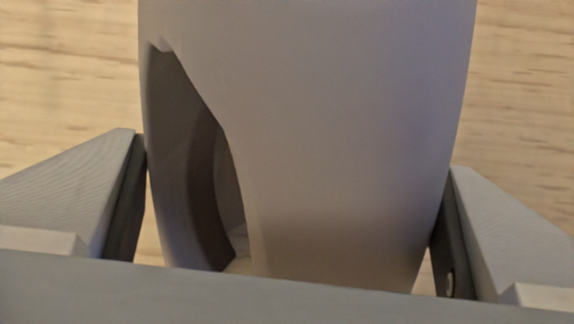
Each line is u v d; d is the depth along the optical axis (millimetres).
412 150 119
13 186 143
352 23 99
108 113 256
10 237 121
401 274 150
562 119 259
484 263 138
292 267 139
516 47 265
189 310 99
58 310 97
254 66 106
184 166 170
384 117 111
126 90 258
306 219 127
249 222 136
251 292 102
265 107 111
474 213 151
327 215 126
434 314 102
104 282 101
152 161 164
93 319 97
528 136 257
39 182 145
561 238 146
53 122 254
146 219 247
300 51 103
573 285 133
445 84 114
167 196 170
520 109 259
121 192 153
